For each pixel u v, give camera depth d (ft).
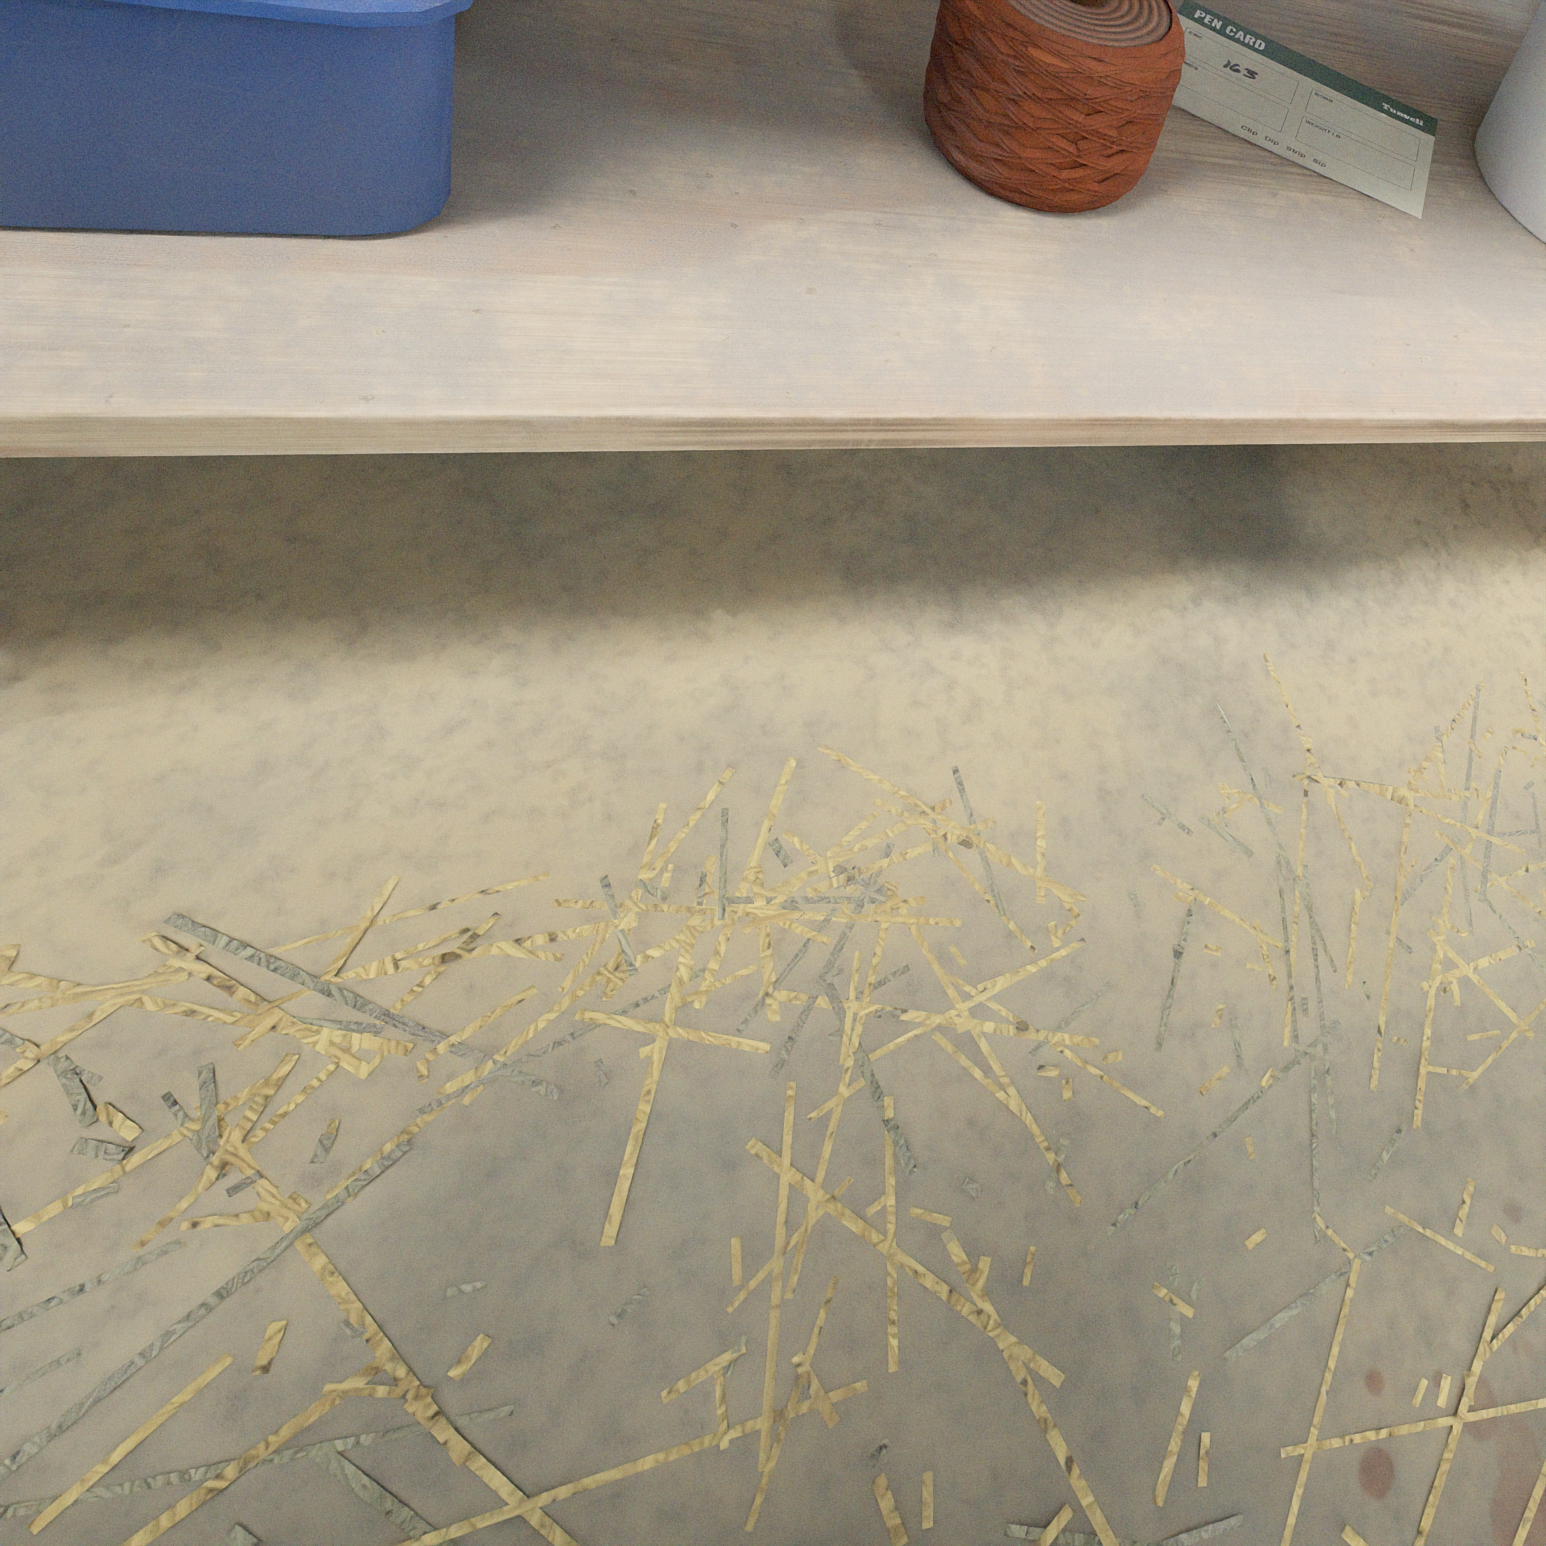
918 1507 1.257
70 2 0.873
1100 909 1.734
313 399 1.020
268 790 1.418
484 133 1.274
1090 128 1.454
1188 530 2.256
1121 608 2.081
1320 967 1.816
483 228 1.198
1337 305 1.706
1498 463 2.768
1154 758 1.924
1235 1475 1.384
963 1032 1.559
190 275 1.044
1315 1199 1.604
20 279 0.983
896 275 1.390
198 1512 1.064
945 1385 1.329
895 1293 1.360
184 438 0.988
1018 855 1.735
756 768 1.662
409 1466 1.131
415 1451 1.139
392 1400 1.153
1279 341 1.601
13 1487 1.032
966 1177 1.455
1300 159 1.903
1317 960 1.819
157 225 1.045
